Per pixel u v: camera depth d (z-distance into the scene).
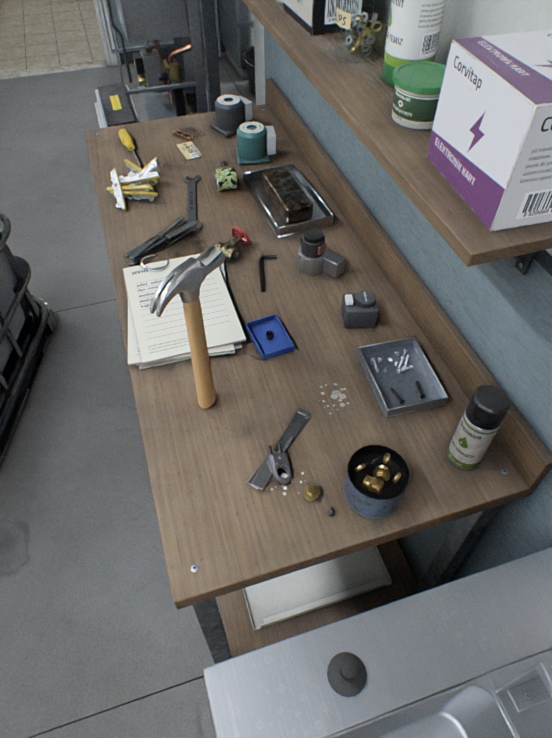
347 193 1.352
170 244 1.339
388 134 0.754
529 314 0.837
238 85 3.970
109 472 1.922
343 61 0.916
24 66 4.200
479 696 0.724
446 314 1.065
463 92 0.606
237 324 1.130
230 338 1.105
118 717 1.448
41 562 1.716
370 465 0.891
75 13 4.965
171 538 0.856
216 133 1.701
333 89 0.846
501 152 0.563
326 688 0.705
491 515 1.023
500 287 0.890
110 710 1.458
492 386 0.835
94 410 2.095
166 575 1.689
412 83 0.724
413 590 1.503
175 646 1.559
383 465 0.866
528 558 0.814
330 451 0.958
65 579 1.682
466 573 1.258
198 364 0.918
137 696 1.479
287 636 1.428
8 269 2.013
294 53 0.944
